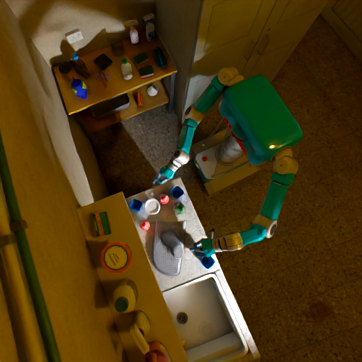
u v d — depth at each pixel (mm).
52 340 519
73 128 2166
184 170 2630
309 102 2681
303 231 2290
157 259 1614
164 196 1681
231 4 1343
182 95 2297
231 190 2504
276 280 2190
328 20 2919
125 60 1919
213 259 1500
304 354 1994
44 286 675
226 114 1705
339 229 2252
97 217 1218
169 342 1035
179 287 1553
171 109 2756
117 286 1030
